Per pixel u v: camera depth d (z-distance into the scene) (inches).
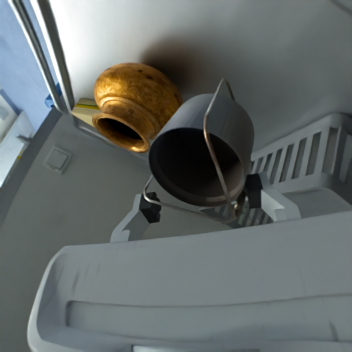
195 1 7.03
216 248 3.97
